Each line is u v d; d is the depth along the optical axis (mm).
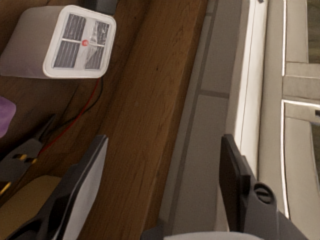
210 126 515
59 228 111
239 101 478
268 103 618
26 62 391
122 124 557
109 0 568
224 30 639
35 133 454
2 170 418
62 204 111
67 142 516
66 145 515
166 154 492
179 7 694
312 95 586
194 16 649
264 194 119
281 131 574
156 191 463
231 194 131
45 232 104
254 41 607
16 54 401
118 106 590
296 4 767
